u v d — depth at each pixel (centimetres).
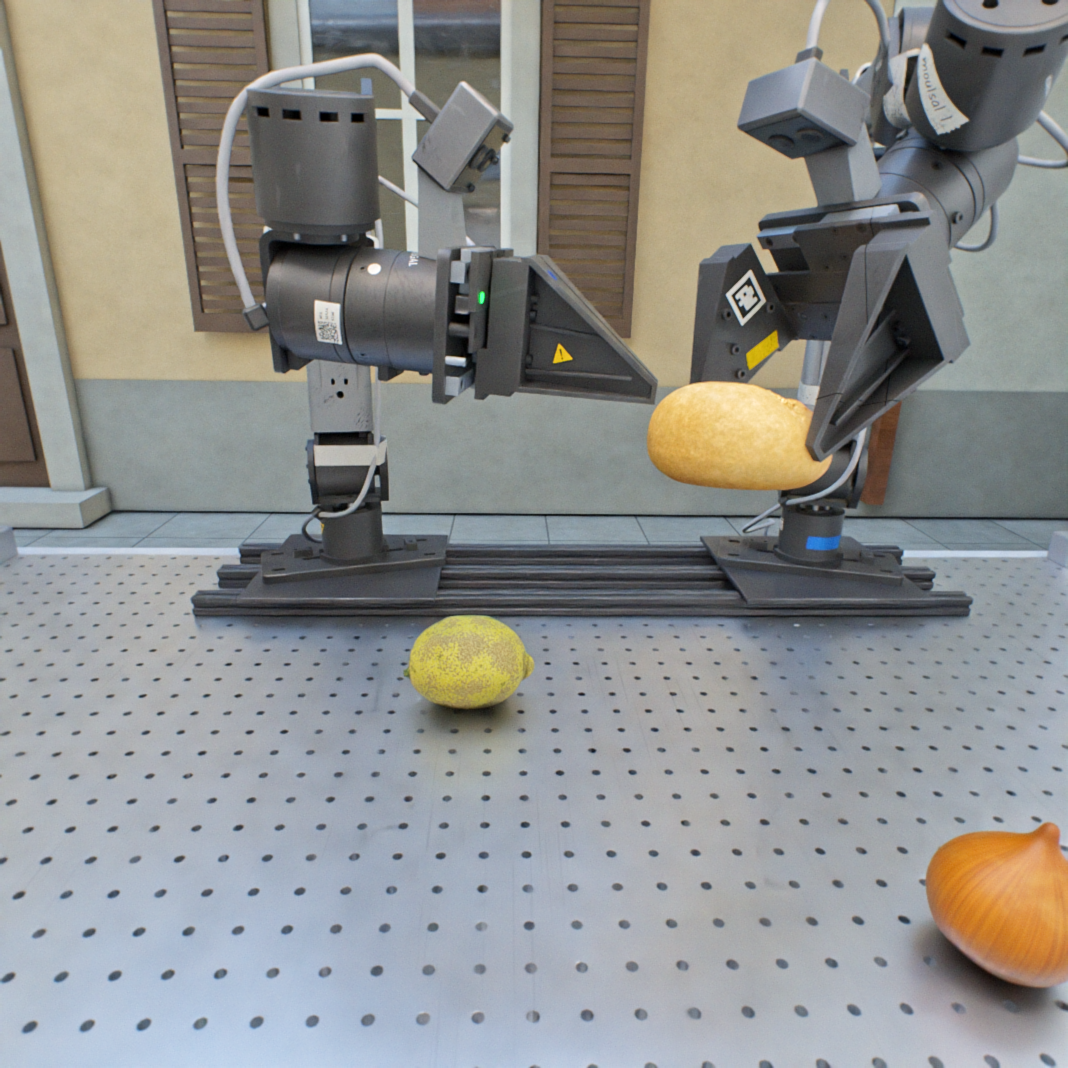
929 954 38.1
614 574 81.4
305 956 37.4
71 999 35.0
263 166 35.2
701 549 88.4
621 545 89.2
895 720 58.4
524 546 88.7
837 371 34.3
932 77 34.6
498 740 55.0
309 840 45.0
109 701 59.0
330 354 39.9
